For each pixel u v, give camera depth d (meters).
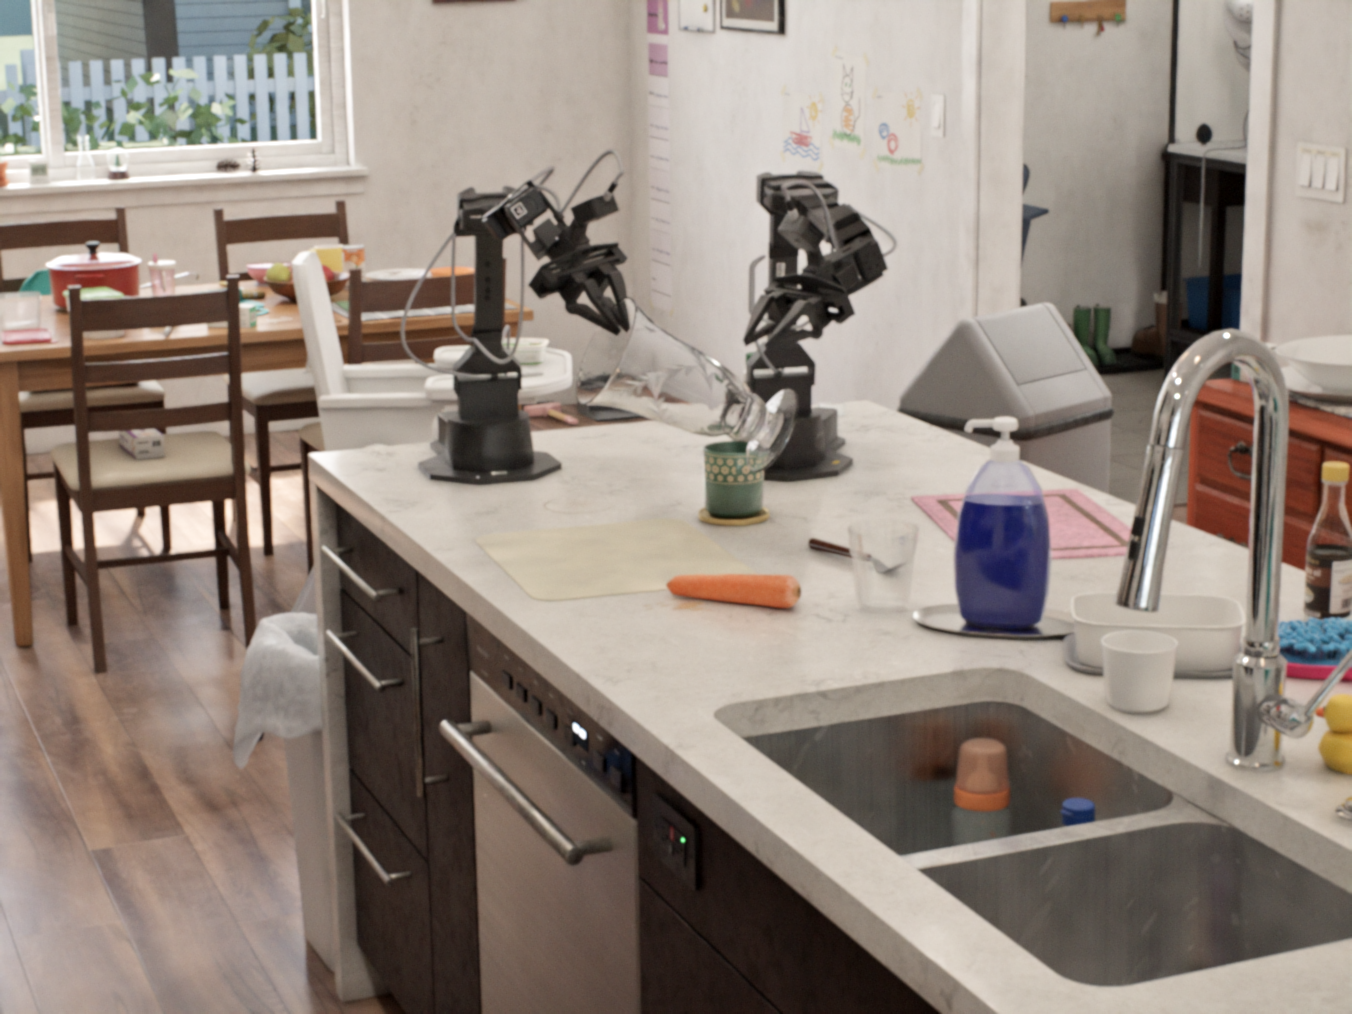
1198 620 2.716
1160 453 2.152
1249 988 1.852
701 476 3.576
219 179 8.086
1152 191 9.560
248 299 6.410
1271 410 2.246
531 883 2.997
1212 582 2.977
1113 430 8.229
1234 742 2.331
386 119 8.307
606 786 2.689
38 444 8.077
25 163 8.000
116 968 4.081
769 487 3.502
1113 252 9.552
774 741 2.577
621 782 2.637
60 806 4.837
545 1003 2.994
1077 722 2.541
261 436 6.655
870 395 7.082
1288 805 2.231
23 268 7.945
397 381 5.468
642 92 8.514
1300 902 2.201
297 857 4.152
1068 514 3.307
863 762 2.623
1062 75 9.290
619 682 2.618
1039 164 9.336
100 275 6.182
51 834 4.688
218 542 6.178
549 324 8.702
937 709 2.648
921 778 2.655
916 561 3.092
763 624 2.826
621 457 3.708
